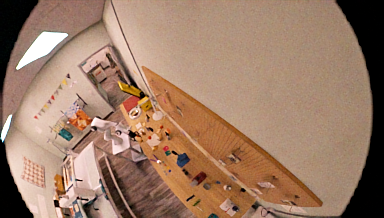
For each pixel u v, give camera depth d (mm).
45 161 1150
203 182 1129
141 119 1844
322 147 131
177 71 561
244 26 174
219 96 427
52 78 1185
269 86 225
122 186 1827
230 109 421
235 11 159
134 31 624
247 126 394
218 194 1008
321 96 108
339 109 67
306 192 187
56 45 709
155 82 928
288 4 64
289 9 71
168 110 1238
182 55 433
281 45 138
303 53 106
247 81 276
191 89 573
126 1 392
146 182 1891
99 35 1671
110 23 1030
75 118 1993
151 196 1699
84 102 2272
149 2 305
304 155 201
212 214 861
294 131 215
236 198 934
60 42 768
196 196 1031
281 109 227
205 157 1321
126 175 1995
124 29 754
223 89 382
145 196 1698
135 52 939
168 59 547
